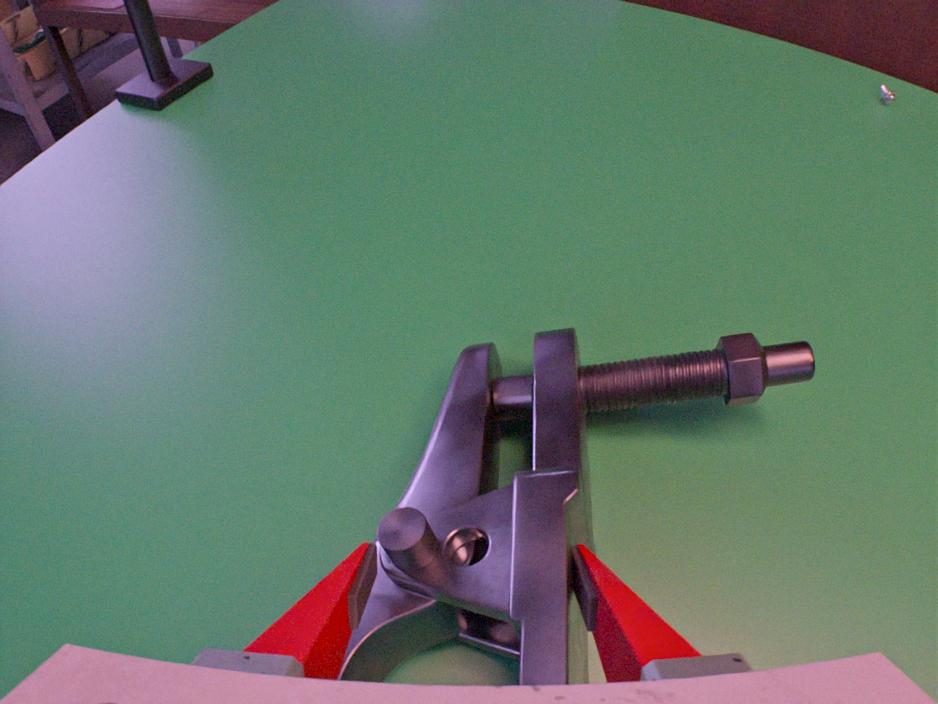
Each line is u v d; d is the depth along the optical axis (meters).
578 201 0.328
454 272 0.299
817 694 0.068
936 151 0.357
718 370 0.207
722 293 0.282
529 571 0.150
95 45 1.727
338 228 0.324
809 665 0.075
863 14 0.475
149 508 0.228
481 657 0.190
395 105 0.402
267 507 0.227
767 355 0.205
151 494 0.232
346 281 0.299
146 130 0.414
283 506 0.227
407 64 0.441
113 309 0.298
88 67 1.635
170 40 1.843
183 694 0.069
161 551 0.216
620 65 0.426
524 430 0.242
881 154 0.352
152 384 0.266
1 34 1.347
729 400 0.208
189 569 0.212
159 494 0.232
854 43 0.500
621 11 0.493
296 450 0.242
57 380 0.271
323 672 0.111
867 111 0.387
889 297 0.275
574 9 0.497
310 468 0.237
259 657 0.092
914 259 0.291
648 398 0.215
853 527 0.206
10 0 3.367
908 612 0.183
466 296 0.288
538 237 0.311
